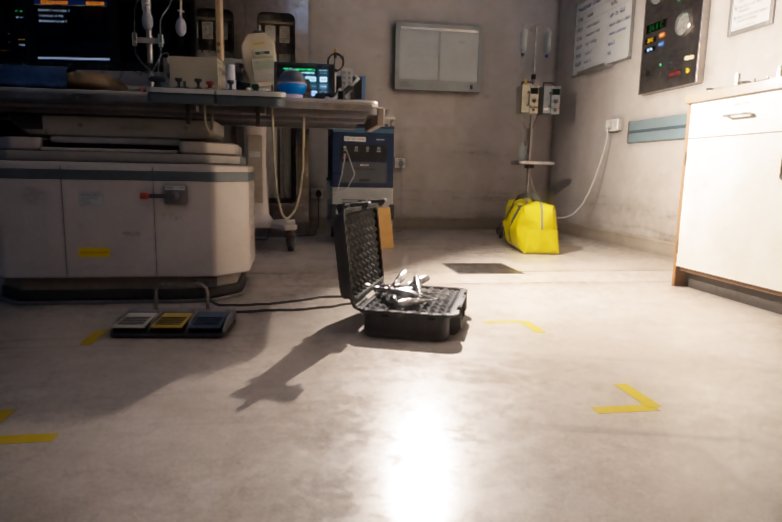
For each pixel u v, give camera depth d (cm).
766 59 300.3
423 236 483.3
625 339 189.0
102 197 216.9
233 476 99.9
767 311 233.2
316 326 197.3
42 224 215.0
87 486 95.9
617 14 435.6
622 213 432.5
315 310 219.9
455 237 480.5
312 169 518.7
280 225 381.1
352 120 237.5
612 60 442.8
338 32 504.4
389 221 403.9
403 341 181.8
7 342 172.6
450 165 538.2
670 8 368.9
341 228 181.7
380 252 225.6
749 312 230.8
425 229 542.1
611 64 442.5
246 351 168.7
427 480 99.9
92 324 194.2
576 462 107.2
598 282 289.1
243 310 214.2
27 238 214.9
